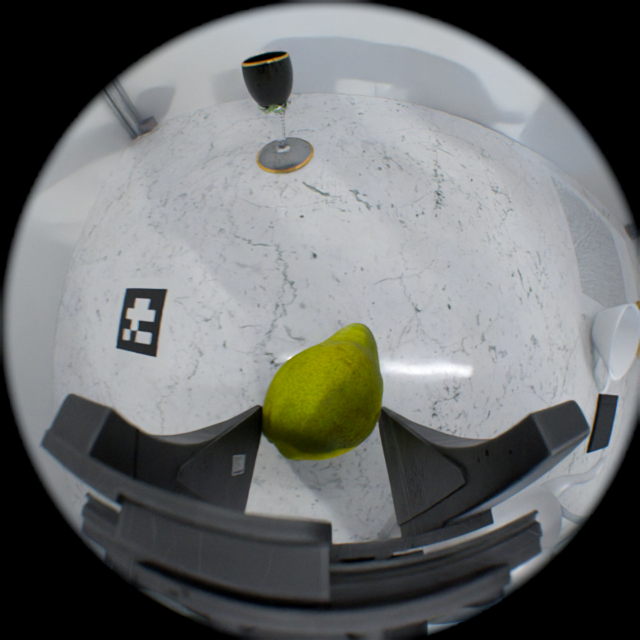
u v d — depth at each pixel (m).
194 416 0.207
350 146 0.256
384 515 0.187
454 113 0.272
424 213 0.237
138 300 0.228
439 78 0.207
